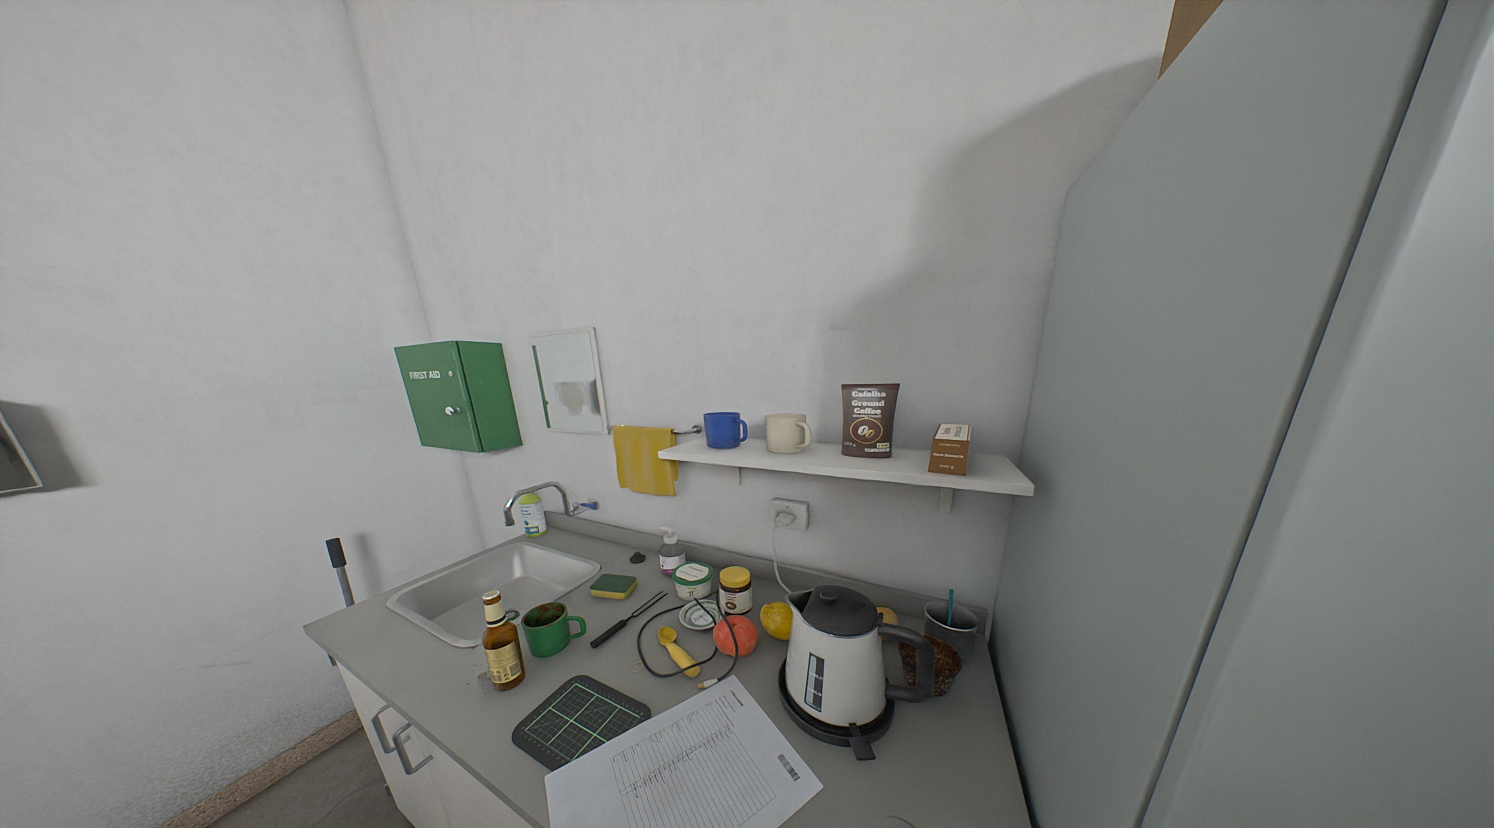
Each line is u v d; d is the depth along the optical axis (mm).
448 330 1305
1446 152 135
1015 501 619
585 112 834
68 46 769
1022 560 555
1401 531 162
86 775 849
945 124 560
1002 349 600
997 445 638
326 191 1110
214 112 929
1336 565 174
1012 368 600
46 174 760
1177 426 253
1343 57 168
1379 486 162
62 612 810
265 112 999
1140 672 268
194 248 919
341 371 1170
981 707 554
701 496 971
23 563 770
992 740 505
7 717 768
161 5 855
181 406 921
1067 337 459
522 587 1084
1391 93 148
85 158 793
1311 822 202
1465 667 164
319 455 1142
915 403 679
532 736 526
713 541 993
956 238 590
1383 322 151
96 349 820
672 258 829
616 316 945
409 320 1314
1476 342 142
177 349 909
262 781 1083
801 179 669
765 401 816
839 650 491
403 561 1356
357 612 826
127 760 894
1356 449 162
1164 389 269
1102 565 332
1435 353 147
